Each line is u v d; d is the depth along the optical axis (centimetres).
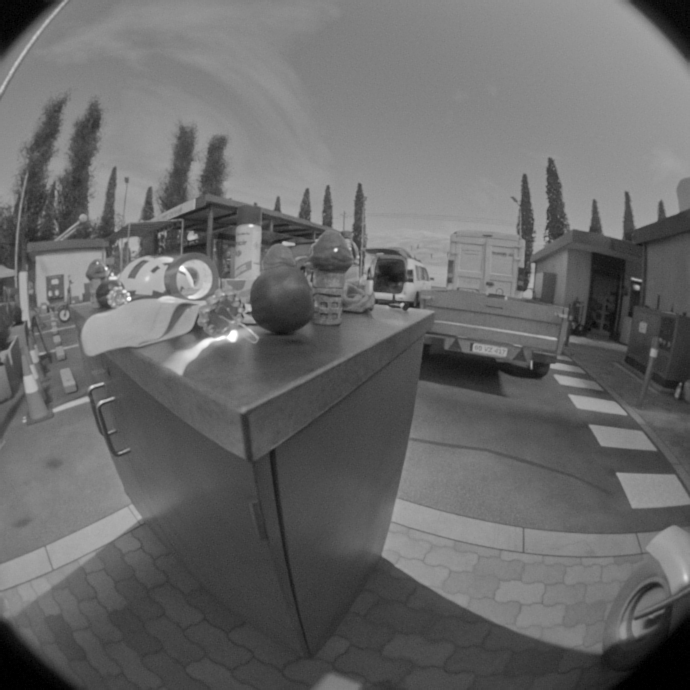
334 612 40.4
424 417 184.4
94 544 51.7
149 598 42.3
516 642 30.8
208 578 38.3
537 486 103.1
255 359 18.5
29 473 62.5
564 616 31.8
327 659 36.4
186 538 33.5
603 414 163.7
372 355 24.9
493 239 564.2
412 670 31.0
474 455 137.1
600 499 79.1
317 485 23.3
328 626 39.5
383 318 40.6
